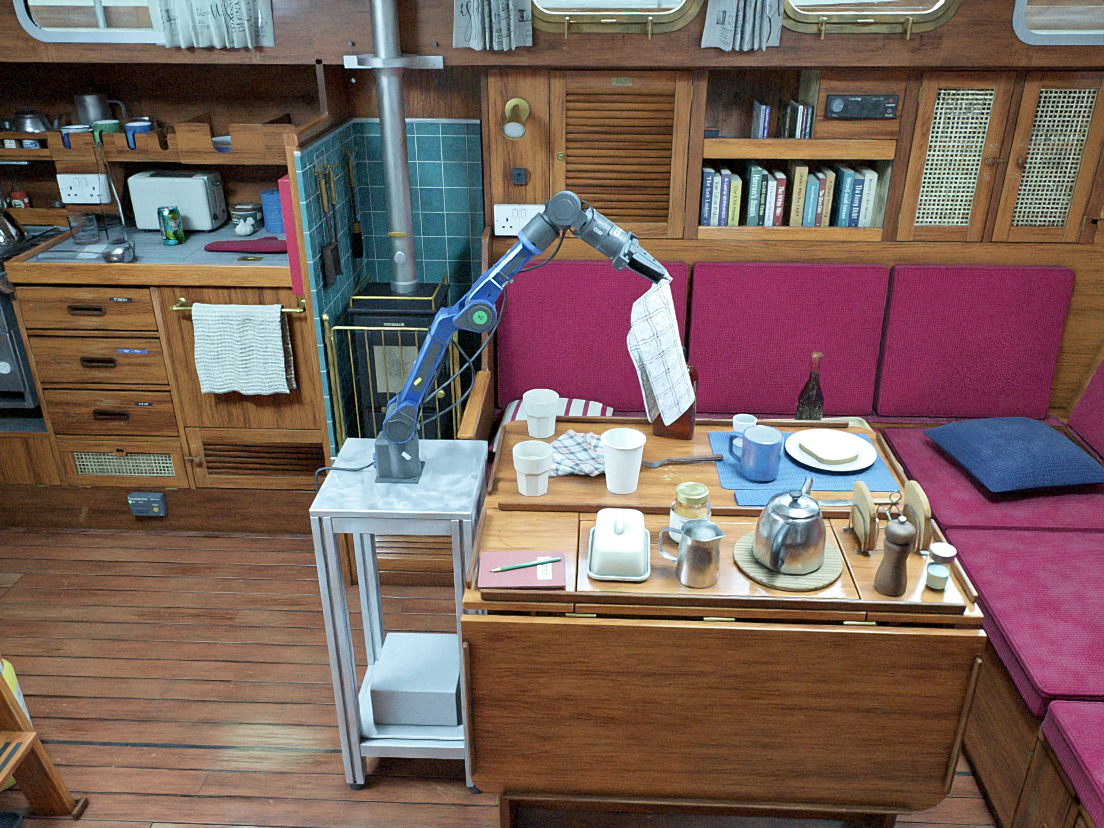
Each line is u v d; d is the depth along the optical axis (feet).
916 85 8.318
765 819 6.773
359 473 6.347
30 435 9.769
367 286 8.730
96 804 6.905
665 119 8.550
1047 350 9.065
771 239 8.979
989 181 8.655
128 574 9.492
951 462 8.522
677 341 5.894
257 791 7.007
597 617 5.207
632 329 5.801
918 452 8.749
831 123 8.492
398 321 8.232
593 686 5.254
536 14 7.785
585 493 6.169
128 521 10.189
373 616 7.371
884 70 8.278
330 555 6.074
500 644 5.152
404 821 6.759
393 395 8.503
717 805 5.552
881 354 9.270
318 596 9.156
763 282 8.958
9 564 9.655
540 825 6.726
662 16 7.748
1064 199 9.250
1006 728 6.506
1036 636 6.363
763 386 9.298
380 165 9.126
